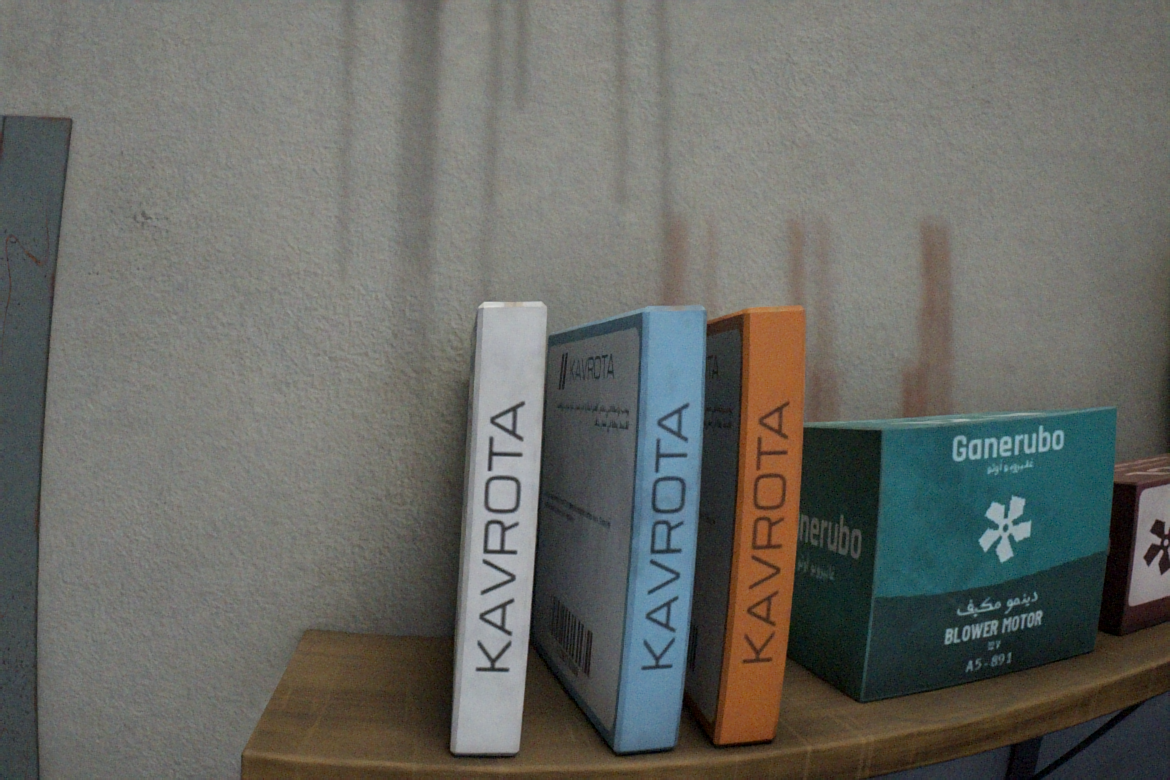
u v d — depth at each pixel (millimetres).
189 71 736
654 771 372
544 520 607
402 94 725
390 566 643
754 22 730
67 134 723
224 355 683
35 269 698
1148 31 717
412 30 737
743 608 400
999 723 363
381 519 651
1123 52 713
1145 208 678
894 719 387
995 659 422
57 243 704
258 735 405
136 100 732
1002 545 439
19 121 727
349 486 658
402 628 631
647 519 412
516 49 731
